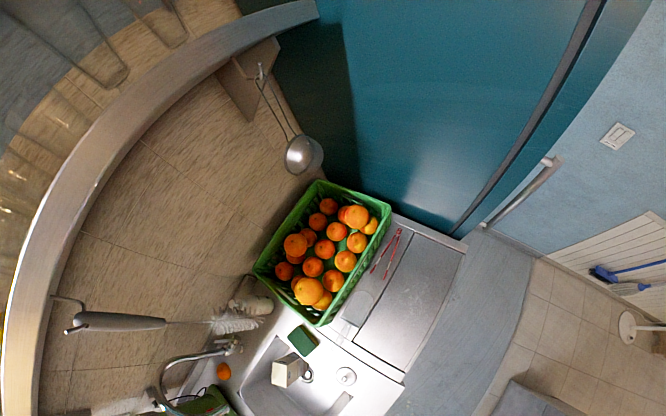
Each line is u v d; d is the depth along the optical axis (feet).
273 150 1.561
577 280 2.394
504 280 3.331
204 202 1.175
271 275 1.884
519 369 2.161
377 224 1.772
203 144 0.986
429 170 1.223
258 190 1.618
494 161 0.788
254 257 1.920
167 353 1.093
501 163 0.765
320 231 2.094
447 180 1.187
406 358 1.254
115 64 0.305
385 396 1.105
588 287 2.142
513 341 2.558
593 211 1.353
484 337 2.894
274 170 1.684
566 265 2.513
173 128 0.756
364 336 1.457
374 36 0.576
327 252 1.732
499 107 0.539
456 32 0.389
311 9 0.423
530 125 0.508
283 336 1.614
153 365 0.937
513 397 1.627
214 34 0.271
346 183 2.262
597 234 1.452
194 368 1.399
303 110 1.387
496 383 2.225
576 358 1.548
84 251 0.444
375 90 0.880
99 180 0.206
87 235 0.455
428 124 0.891
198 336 1.454
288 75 1.063
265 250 1.698
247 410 1.209
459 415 2.127
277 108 1.363
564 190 1.640
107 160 0.208
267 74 0.644
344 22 0.560
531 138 0.528
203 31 0.562
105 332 0.551
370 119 1.119
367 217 1.589
